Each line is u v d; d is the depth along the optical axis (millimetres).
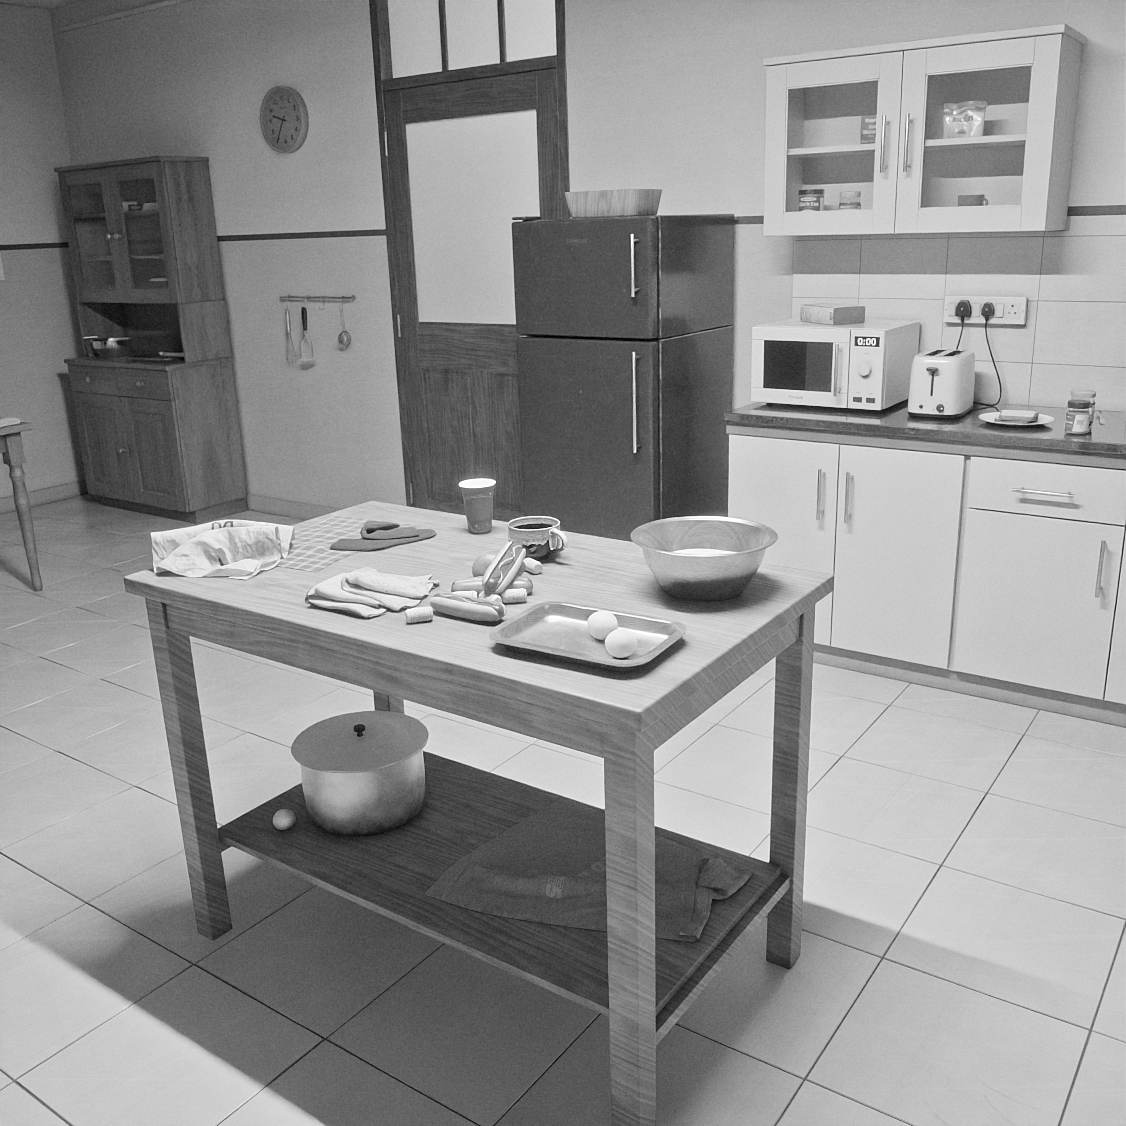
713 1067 1971
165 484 5820
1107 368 3411
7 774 3150
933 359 3354
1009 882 2484
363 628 1820
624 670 1598
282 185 5311
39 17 5969
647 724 1497
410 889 2126
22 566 5192
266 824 2378
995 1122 1824
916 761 3053
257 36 5149
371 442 5421
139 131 5829
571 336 3855
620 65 4110
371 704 3545
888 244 3703
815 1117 1850
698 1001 2141
